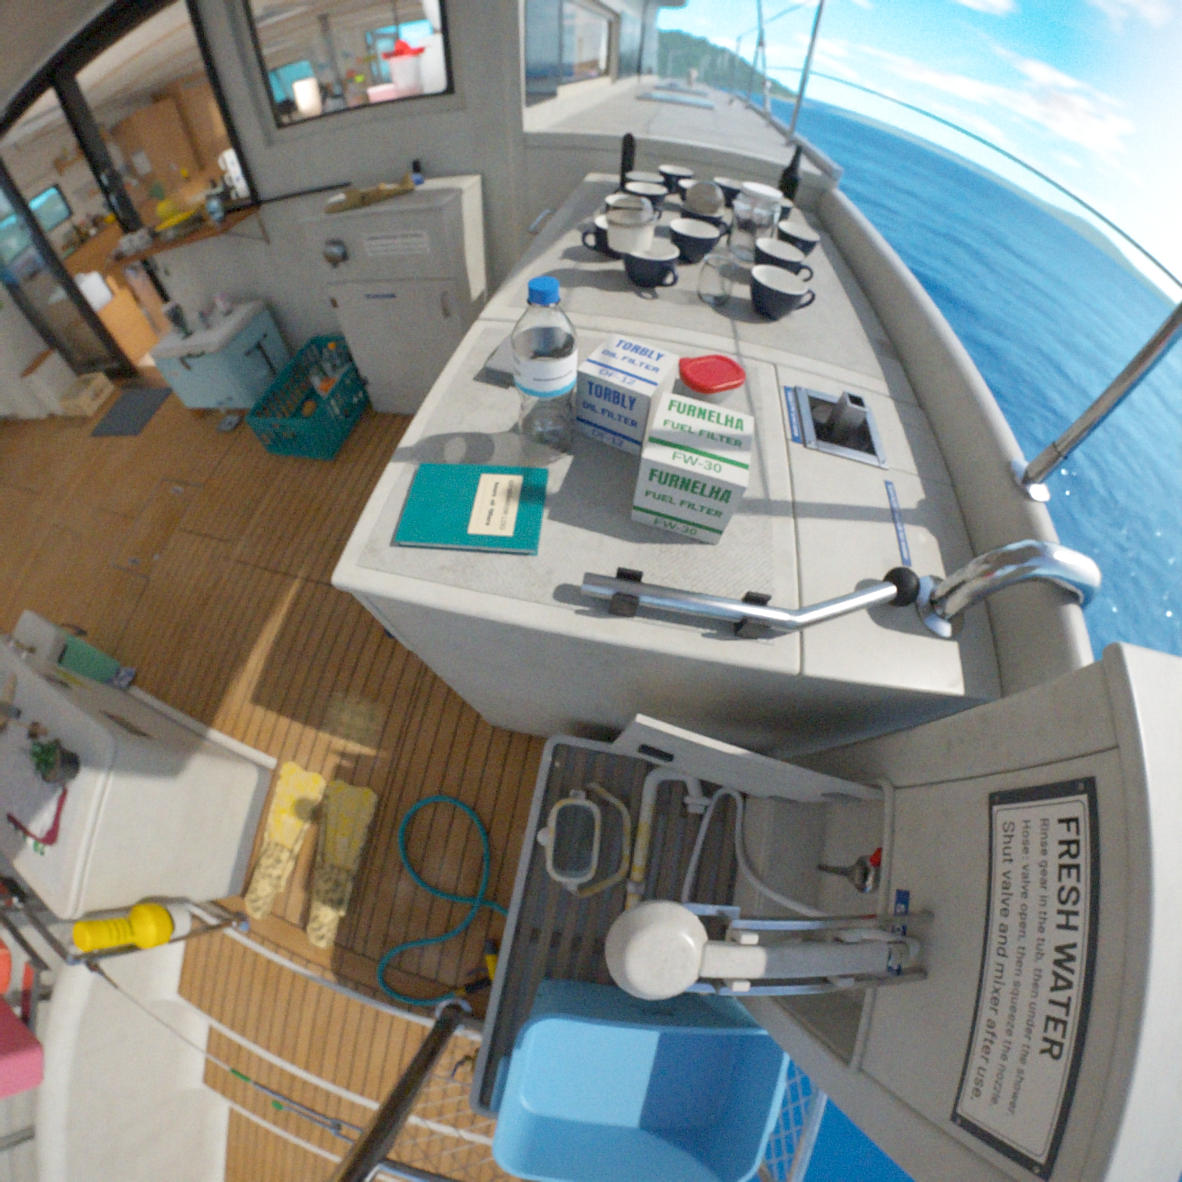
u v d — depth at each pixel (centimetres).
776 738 69.2
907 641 39.6
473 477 45.9
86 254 206.1
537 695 69.3
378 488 46.7
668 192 101.4
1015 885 18.1
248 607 138.7
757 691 46.3
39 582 136.9
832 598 38.7
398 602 41.6
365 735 121.1
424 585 41.2
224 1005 88.2
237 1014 87.6
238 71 73.8
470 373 56.2
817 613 37.5
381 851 105.3
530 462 48.6
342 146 106.8
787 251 71.9
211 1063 86.1
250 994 92.8
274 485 165.7
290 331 187.1
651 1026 43.4
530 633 42.6
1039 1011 11.5
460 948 94.0
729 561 43.3
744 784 54.2
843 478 49.8
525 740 123.2
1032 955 14.2
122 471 172.0
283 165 110.6
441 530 42.7
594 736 100.9
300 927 91.5
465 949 94.0
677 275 63.2
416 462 48.4
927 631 40.2
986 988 16.1
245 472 169.4
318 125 100.9
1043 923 14.6
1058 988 11.2
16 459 183.9
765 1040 45.1
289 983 97.9
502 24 72.6
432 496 44.7
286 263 151.4
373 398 179.0
